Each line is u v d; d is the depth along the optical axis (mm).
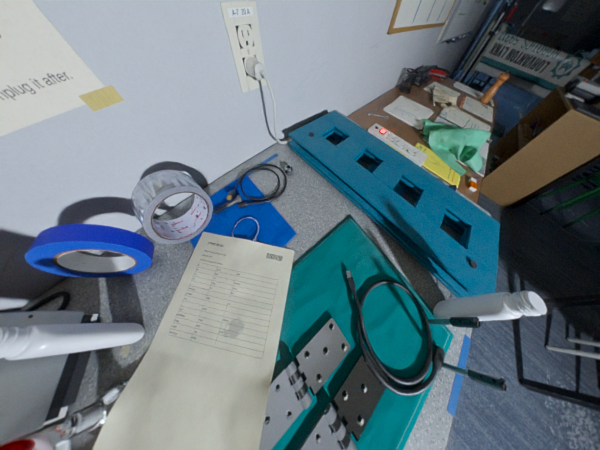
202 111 275
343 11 373
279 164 415
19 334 114
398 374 216
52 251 161
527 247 1298
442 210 326
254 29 259
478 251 281
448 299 257
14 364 132
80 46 149
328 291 267
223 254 281
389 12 504
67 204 203
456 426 721
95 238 176
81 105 169
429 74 1064
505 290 1089
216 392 192
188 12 195
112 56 169
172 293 246
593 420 740
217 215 321
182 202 334
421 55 986
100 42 157
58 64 144
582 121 943
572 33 4055
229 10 221
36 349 120
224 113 307
